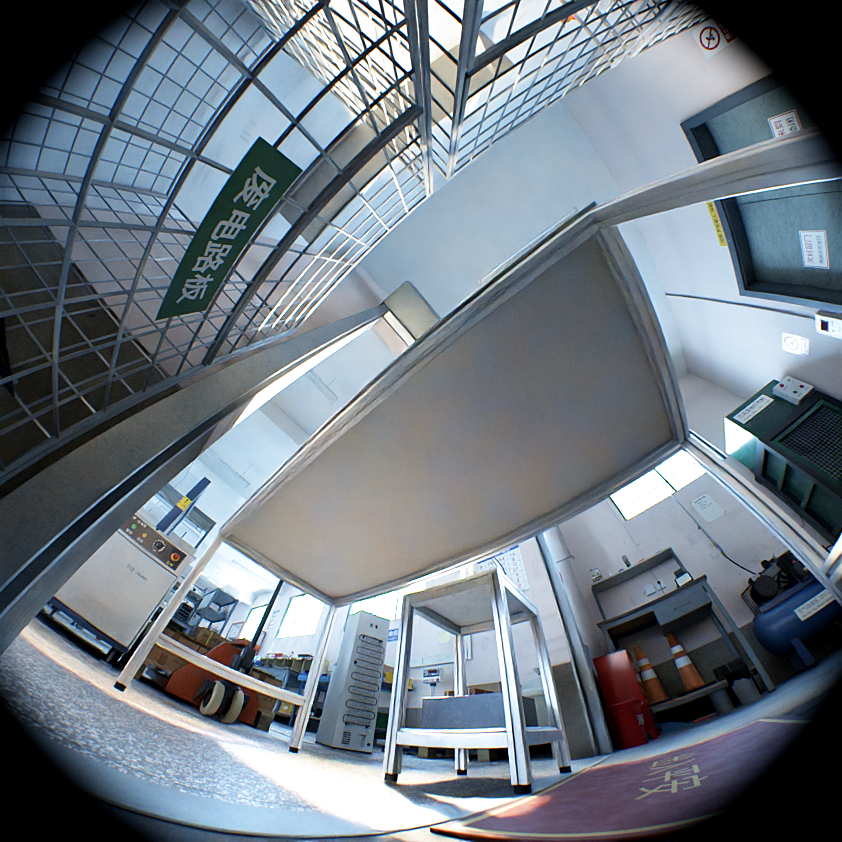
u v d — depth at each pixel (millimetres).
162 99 297
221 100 402
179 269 179
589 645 1508
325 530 924
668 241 1985
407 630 839
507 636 629
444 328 517
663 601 1377
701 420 2432
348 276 1986
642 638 1566
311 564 1065
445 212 2465
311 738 1528
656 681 1165
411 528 873
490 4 467
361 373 3459
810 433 1169
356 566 1031
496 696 559
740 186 130
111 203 404
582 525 2815
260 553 1078
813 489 958
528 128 1927
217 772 208
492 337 553
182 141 427
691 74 679
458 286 2847
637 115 1250
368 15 170
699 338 2399
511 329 541
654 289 2552
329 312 1233
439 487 771
